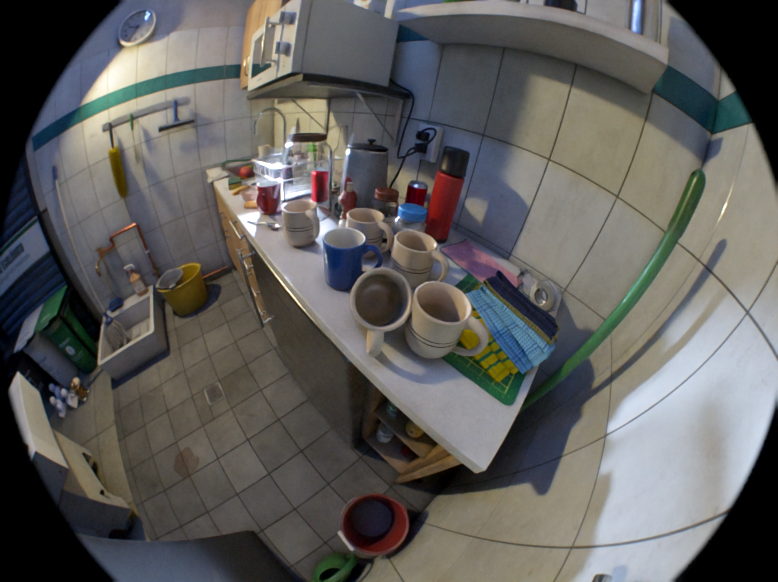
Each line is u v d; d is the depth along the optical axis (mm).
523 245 598
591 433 282
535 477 344
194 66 597
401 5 401
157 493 445
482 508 413
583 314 530
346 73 471
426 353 323
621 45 102
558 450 347
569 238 491
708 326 112
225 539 339
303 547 540
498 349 365
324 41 359
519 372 351
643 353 259
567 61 266
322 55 389
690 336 146
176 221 1123
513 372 339
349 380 428
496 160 543
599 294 476
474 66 428
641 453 138
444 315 378
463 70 454
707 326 114
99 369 690
